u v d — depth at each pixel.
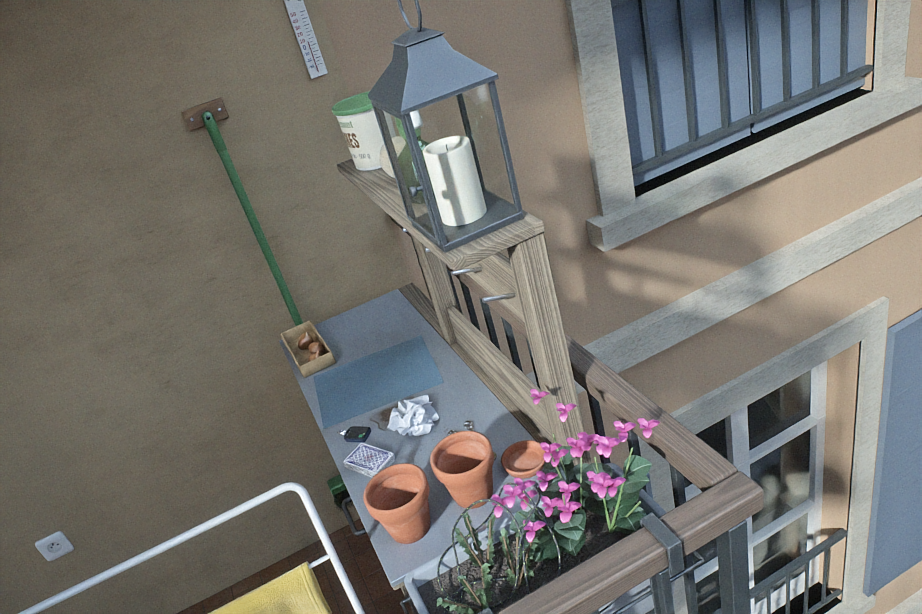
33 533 2.017
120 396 1.964
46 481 1.973
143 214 1.802
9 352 1.799
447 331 1.670
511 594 0.973
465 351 1.654
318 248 2.026
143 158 1.751
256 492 2.268
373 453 1.408
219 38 1.714
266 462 2.239
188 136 1.773
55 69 1.600
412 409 1.463
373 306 1.946
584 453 1.239
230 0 1.690
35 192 1.682
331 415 1.573
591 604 0.868
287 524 2.367
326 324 1.926
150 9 1.630
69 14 1.569
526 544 0.985
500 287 1.216
